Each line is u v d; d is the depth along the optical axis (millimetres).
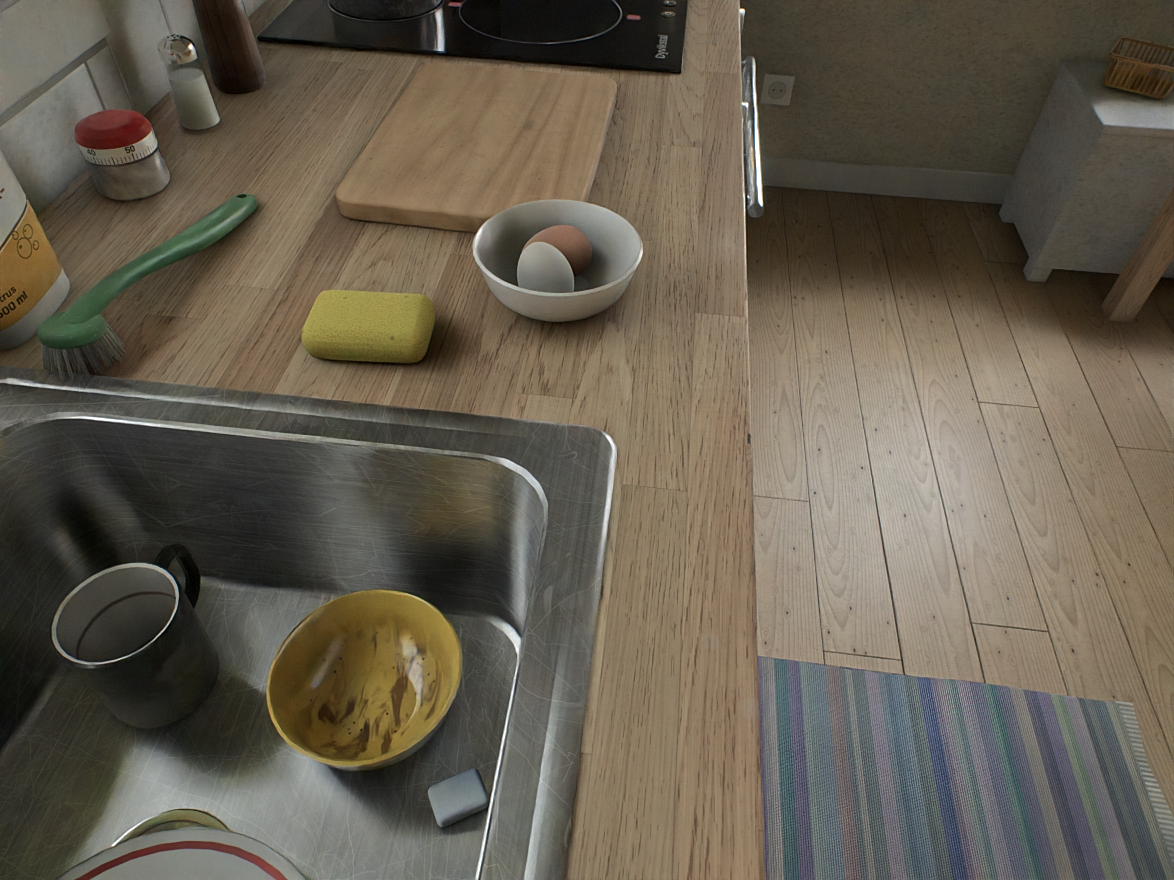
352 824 547
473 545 606
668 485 533
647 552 496
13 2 680
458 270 689
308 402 571
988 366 2011
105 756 574
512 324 642
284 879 505
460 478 559
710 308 662
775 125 2444
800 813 1271
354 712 594
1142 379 1992
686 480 536
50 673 610
